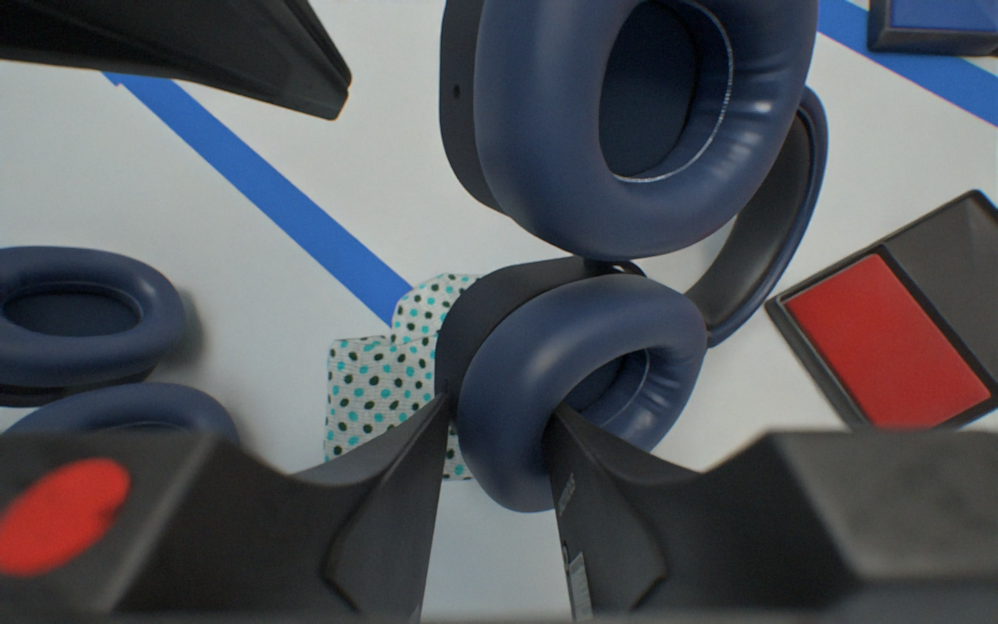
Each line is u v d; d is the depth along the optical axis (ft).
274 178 0.973
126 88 1.082
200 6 0.219
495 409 0.363
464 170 0.368
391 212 0.918
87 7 0.224
